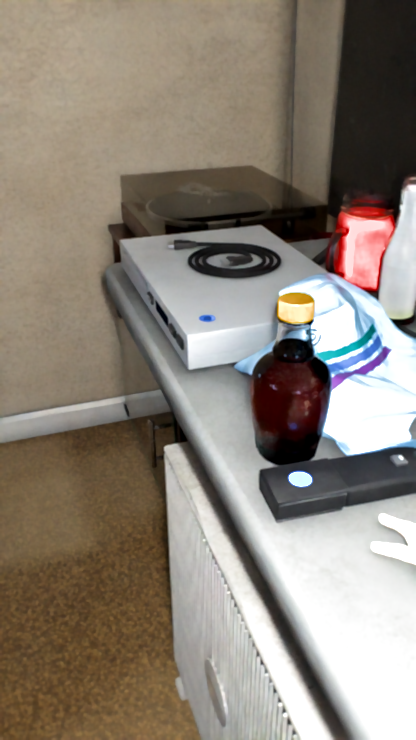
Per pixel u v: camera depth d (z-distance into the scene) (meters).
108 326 1.807
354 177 1.004
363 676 0.389
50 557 1.465
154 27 1.488
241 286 0.814
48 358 1.792
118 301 0.934
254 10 1.543
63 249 1.661
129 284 0.956
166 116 1.591
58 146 1.540
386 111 0.897
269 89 1.644
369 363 0.694
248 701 0.736
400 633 0.416
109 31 1.461
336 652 0.404
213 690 0.893
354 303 0.678
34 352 1.770
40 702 1.156
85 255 1.688
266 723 0.670
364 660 0.398
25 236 1.614
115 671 1.210
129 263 0.932
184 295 0.788
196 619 0.948
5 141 1.496
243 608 0.705
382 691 0.380
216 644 0.847
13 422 1.836
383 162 0.924
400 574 0.459
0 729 1.112
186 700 1.158
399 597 0.441
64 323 1.759
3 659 1.233
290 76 1.638
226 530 0.811
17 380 1.792
